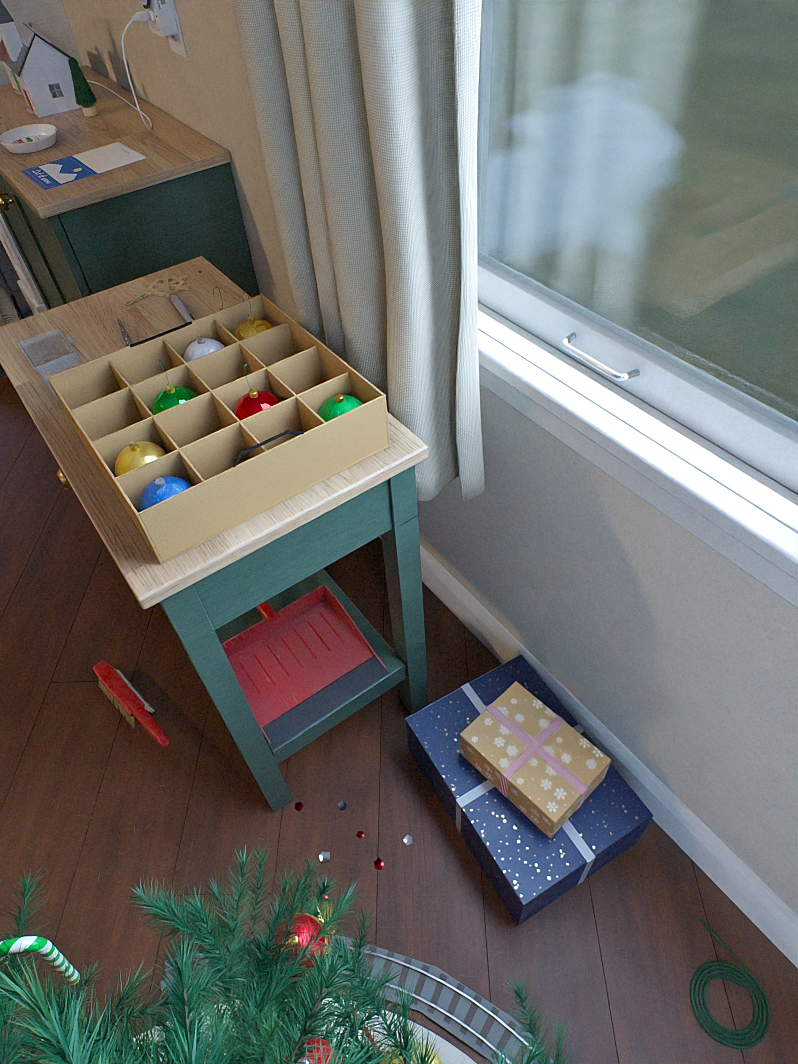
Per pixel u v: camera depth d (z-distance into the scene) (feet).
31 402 3.267
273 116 2.988
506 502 3.840
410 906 3.869
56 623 5.329
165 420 2.785
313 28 2.316
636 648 3.470
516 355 3.110
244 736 3.527
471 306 2.783
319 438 2.635
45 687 4.952
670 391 2.709
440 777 3.941
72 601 5.466
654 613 3.208
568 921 3.775
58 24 6.113
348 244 2.881
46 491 6.348
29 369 3.456
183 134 4.878
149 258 4.764
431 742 4.043
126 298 3.884
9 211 6.035
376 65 2.124
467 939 3.745
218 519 2.573
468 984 3.607
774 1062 3.325
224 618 2.910
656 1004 3.505
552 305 3.037
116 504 2.768
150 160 4.574
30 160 4.700
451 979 3.606
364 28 2.075
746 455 2.557
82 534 5.954
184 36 4.373
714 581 2.779
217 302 3.797
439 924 3.801
